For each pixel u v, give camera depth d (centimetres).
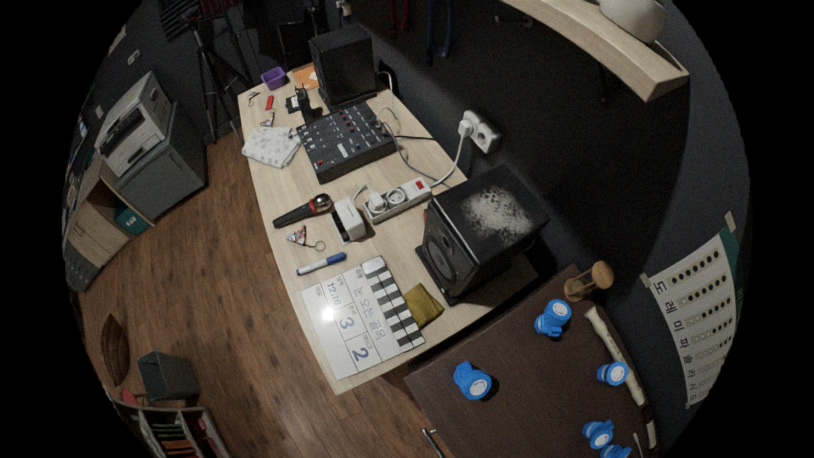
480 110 67.5
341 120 87.0
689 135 21.8
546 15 15.9
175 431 66.5
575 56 34.9
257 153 84.3
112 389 78.5
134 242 148.3
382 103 98.1
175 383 89.1
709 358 20.3
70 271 78.6
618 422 38.3
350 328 62.1
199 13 99.8
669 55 16.7
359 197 79.1
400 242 72.9
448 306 65.3
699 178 22.5
